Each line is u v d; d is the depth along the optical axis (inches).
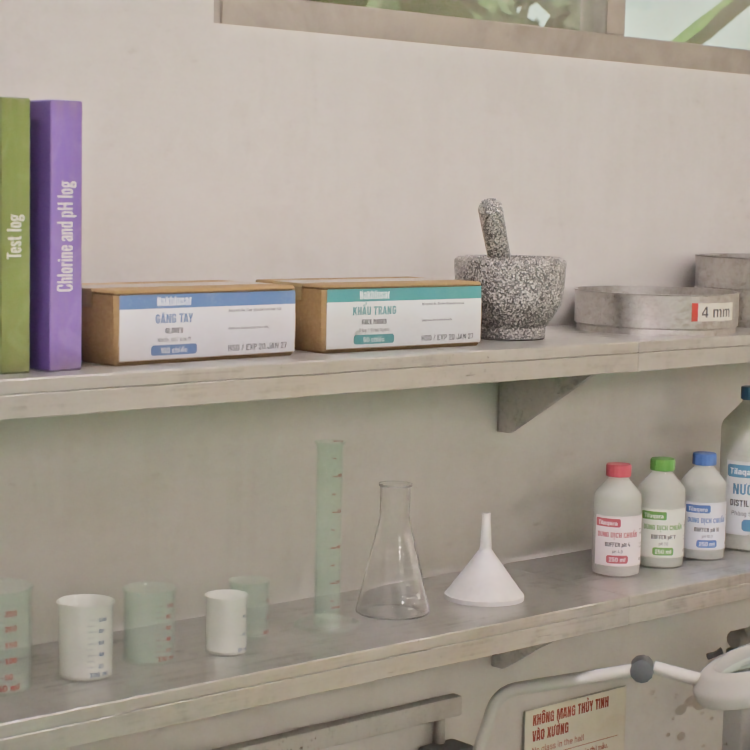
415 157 83.77
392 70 82.34
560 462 92.37
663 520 89.37
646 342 82.47
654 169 95.20
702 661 101.86
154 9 73.46
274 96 77.96
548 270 80.03
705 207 98.34
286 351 71.01
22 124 61.58
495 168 87.32
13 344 62.12
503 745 91.45
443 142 84.87
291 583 81.10
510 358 76.61
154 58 73.68
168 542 76.36
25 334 62.41
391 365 72.08
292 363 68.69
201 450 77.08
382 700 85.52
